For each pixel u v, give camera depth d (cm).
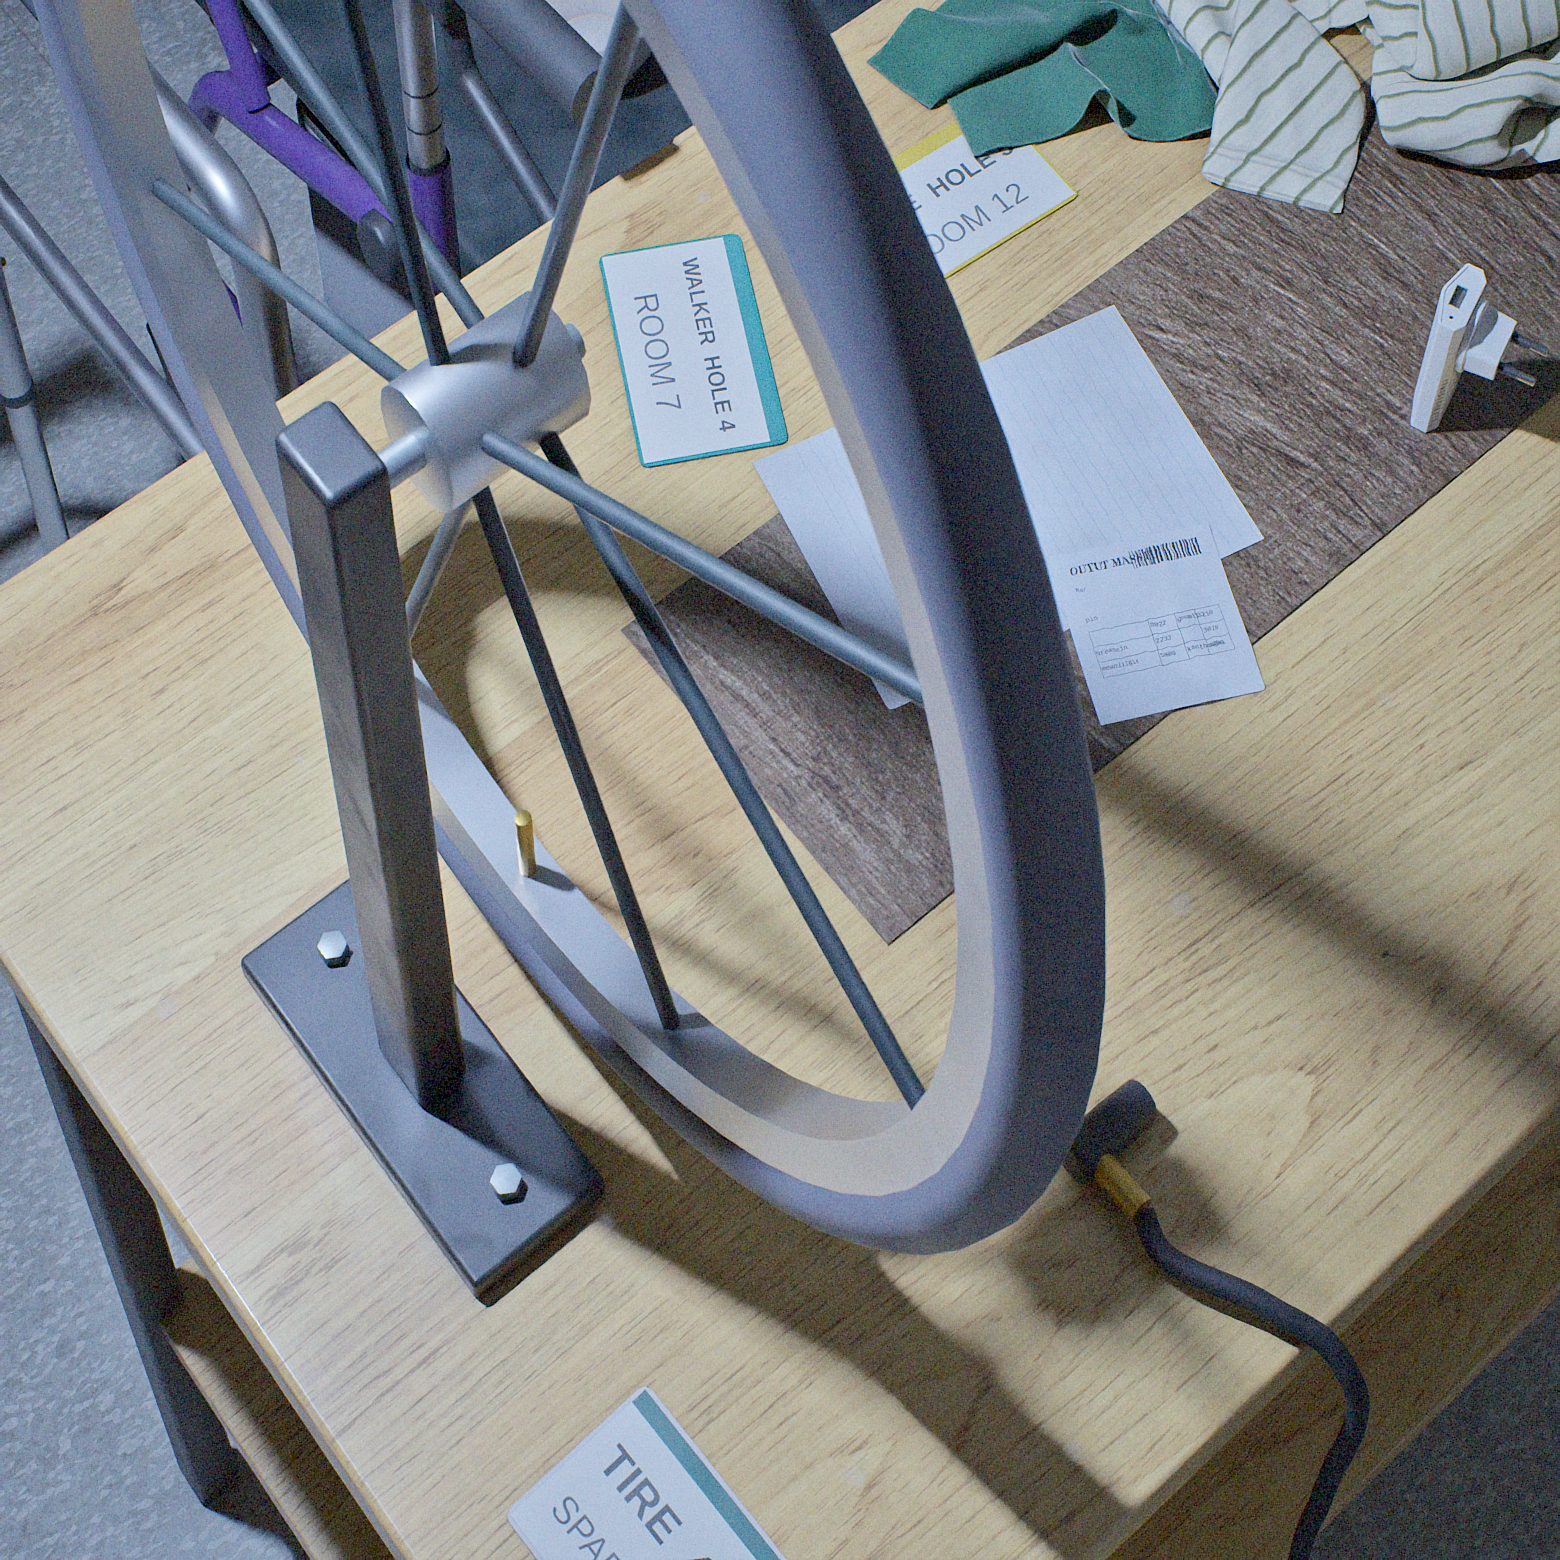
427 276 95.5
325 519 94.5
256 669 136.0
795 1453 117.0
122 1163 165.2
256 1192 122.5
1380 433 143.8
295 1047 126.0
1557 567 140.0
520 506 141.0
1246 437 143.6
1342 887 130.7
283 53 100.0
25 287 255.2
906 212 71.9
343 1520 173.1
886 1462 116.9
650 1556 114.6
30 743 133.8
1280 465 142.7
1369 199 151.7
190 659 136.2
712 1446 117.1
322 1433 117.4
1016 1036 83.9
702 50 71.3
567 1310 120.0
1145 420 144.0
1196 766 133.9
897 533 75.7
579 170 84.6
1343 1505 175.2
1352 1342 179.6
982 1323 119.9
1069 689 76.5
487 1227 120.5
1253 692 136.1
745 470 142.3
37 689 135.3
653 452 142.6
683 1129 114.2
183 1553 198.1
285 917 129.3
